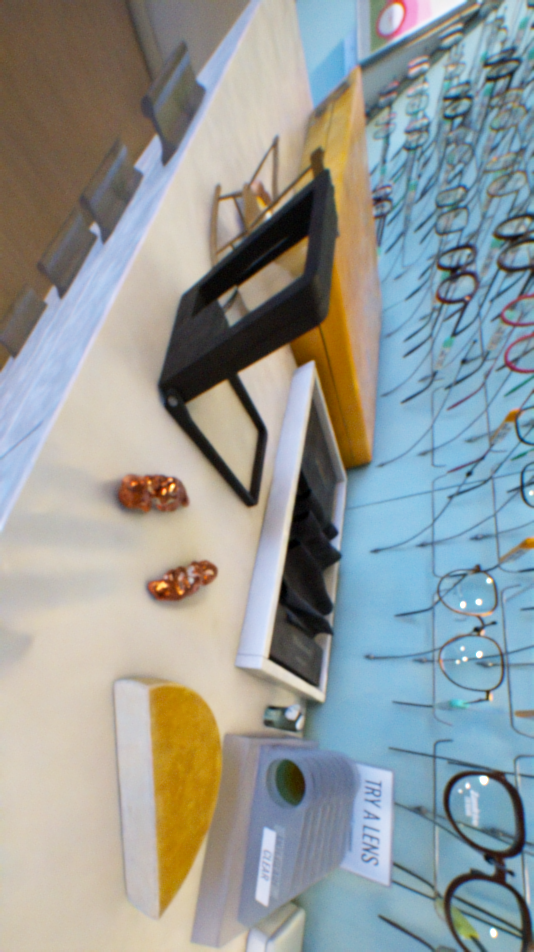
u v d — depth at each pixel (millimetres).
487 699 243
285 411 372
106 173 315
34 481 134
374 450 545
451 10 732
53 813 141
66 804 146
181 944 216
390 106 778
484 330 508
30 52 796
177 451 211
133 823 165
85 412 154
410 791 349
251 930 299
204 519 237
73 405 148
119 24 1027
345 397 434
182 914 217
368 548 484
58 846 143
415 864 325
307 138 425
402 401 530
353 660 435
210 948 246
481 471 430
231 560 270
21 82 779
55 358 220
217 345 164
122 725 164
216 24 1028
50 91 839
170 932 207
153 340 192
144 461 186
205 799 196
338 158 351
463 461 449
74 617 149
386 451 530
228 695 267
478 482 427
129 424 176
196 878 230
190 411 222
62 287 370
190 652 223
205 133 236
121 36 1034
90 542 156
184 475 217
